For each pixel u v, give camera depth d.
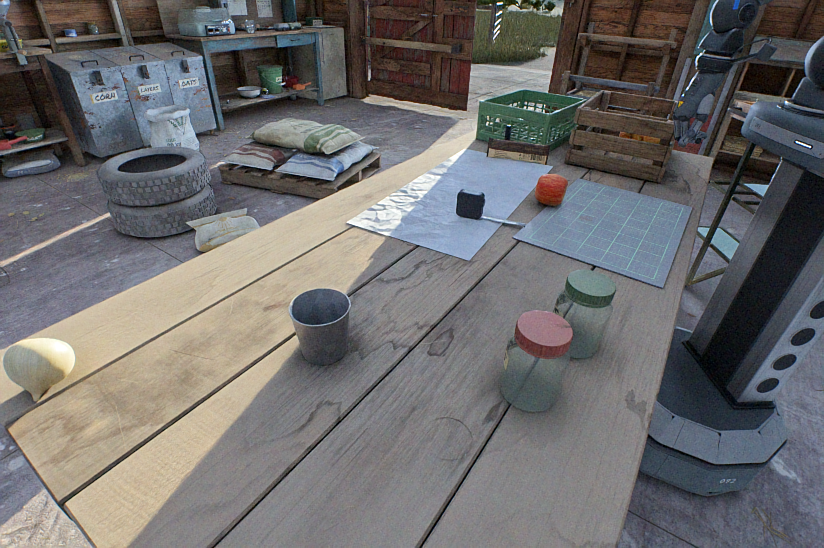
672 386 1.257
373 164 3.404
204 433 0.489
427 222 0.950
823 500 1.221
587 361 0.605
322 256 0.821
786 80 3.011
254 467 0.457
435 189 1.108
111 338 0.615
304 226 0.921
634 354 0.620
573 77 3.602
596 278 0.583
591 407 0.537
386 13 4.962
